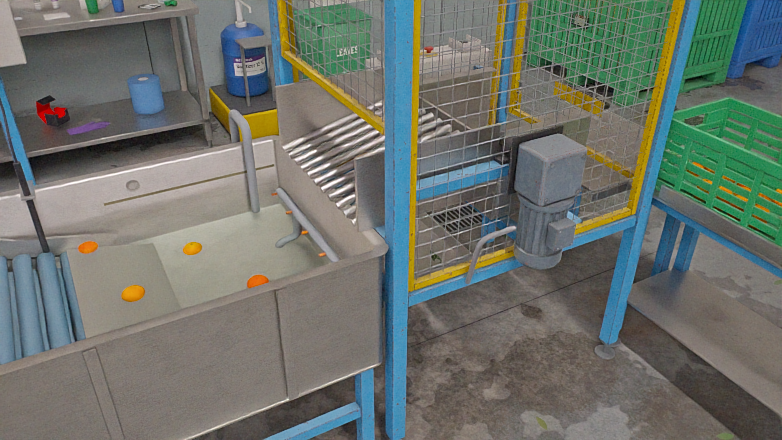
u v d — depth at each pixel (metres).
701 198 2.088
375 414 2.328
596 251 3.197
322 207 2.050
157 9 3.636
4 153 3.622
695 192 2.103
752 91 5.045
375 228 1.827
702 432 2.261
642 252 3.190
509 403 2.372
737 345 2.271
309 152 2.150
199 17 4.353
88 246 1.979
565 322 2.750
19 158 2.084
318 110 2.246
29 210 1.983
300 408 2.351
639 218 2.229
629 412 2.337
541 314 2.794
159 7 3.674
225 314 1.581
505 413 2.332
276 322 1.672
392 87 1.501
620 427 2.280
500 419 2.309
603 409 2.348
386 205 1.699
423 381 2.464
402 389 2.032
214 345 1.609
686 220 2.146
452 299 2.880
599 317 2.778
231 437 2.242
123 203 2.165
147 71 4.352
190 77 4.511
